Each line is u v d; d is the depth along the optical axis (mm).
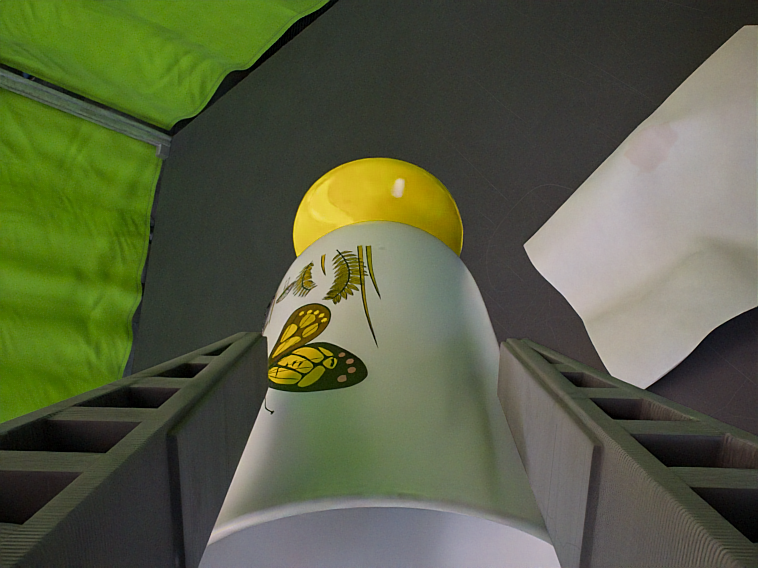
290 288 138
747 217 311
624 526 51
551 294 393
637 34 388
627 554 51
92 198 956
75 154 942
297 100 715
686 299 309
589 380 79
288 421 95
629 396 70
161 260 933
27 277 855
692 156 336
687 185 337
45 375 869
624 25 397
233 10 745
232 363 81
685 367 321
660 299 324
